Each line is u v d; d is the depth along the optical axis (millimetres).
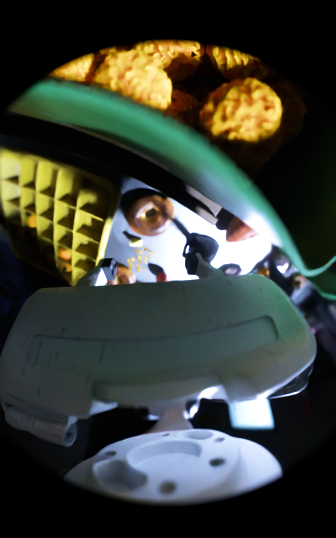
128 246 310
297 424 793
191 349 52
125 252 322
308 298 474
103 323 57
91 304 65
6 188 148
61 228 253
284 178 56
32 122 61
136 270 361
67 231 272
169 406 274
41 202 195
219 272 101
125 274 340
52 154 153
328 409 586
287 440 728
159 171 129
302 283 366
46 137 74
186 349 52
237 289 77
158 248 315
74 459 734
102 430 2643
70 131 84
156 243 306
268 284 79
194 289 76
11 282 1614
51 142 80
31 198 198
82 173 161
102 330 54
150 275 373
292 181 51
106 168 192
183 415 244
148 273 368
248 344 52
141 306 66
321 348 1137
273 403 1320
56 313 57
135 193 229
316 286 247
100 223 265
